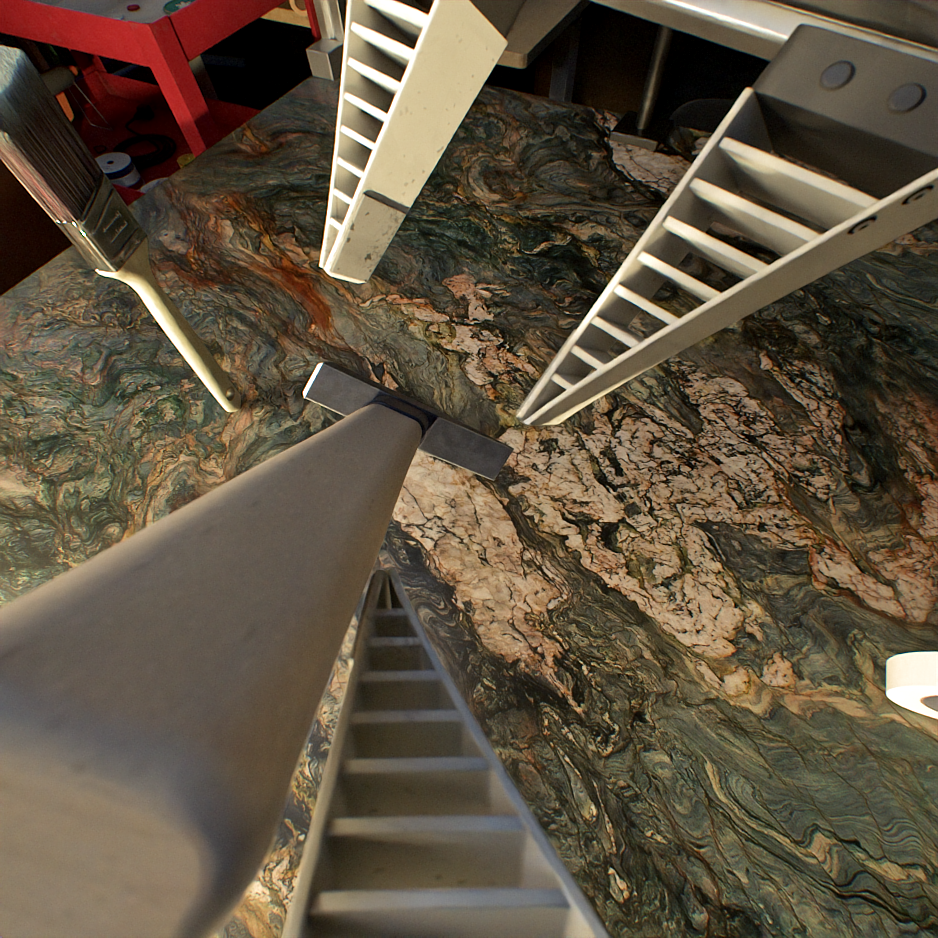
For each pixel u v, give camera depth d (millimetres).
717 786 339
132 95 1399
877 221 98
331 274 173
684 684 369
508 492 446
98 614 53
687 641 383
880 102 92
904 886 312
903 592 397
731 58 2386
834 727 354
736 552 416
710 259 127
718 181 117
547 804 336
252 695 52
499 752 351
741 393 491
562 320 542
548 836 327
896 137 91
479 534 428
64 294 576
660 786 339
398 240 609
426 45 141
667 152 683
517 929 61
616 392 495
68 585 57
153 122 1357
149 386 510
